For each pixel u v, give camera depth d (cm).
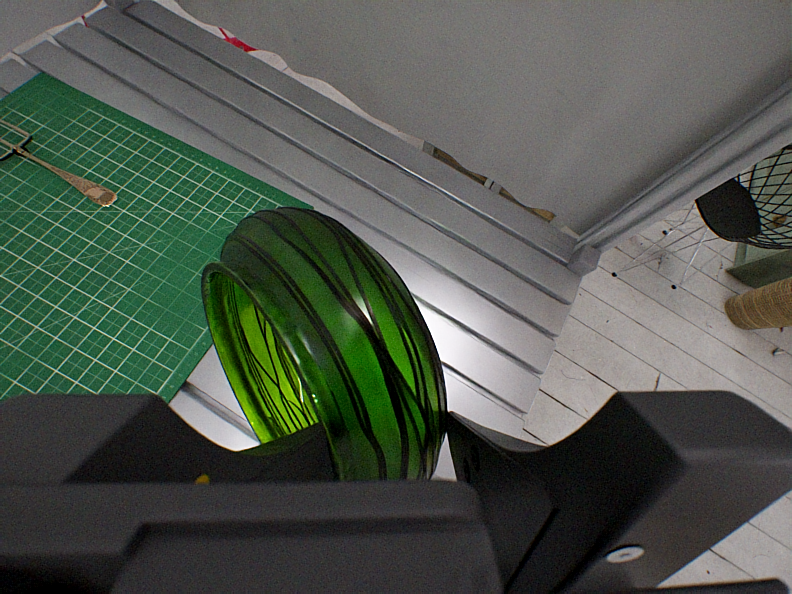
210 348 29.6
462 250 37.1
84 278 29.9
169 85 39.4
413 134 41.7
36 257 29.9
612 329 135.1
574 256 37.8
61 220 31.5
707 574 107.5
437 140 40.8
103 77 38.4
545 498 5.3
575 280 37.9
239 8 38.8
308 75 42.9
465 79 31.7
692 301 146.2
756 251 144.5
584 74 25.5
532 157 34.7
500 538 7.5
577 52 24.7
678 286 147.9
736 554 111.0
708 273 153.3
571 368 126.4
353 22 32.4
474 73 30.6
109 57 39.6
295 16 35.9
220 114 38.9
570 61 25.5
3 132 33.8
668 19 19.8
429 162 40.9
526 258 38.0
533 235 39.3
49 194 32.2
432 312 35.2
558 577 5.1
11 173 32.4
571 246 39.5
